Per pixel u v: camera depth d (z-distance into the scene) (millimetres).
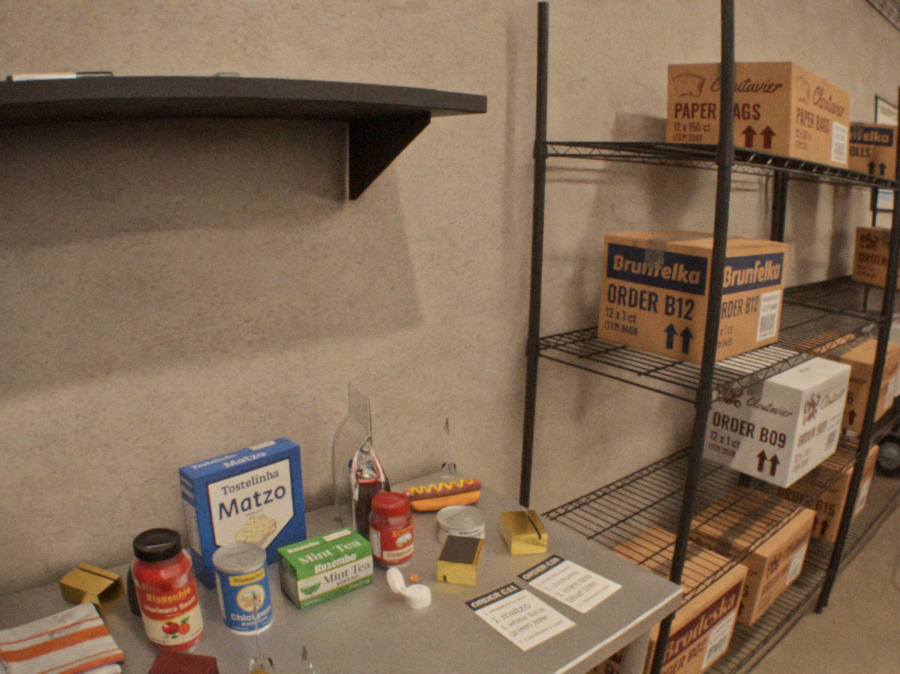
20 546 930
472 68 1295
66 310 921
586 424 1776
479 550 1066
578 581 1039
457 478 1407
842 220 2740
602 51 1521
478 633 916
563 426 1715
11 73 786
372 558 1082
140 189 955
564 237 1567
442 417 1446
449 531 1137
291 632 902
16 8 763
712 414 1936
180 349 1053
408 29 1184
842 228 2755
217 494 971
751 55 1971
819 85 1383
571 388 1702
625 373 1840
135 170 943
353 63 1132
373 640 895
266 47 1026
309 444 1249
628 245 1396
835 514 2256
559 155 1339
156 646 824
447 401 1445
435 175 1298
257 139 1057
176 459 1086
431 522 1226
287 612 947
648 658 1420
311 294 1186
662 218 1804
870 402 1961
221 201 1044
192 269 1038
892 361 2262
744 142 1393
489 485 1587
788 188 2299
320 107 893
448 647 885
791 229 2376
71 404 953
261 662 794
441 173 1306
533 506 1710
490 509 1278
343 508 1149
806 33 2223
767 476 1806
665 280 1335
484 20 1286
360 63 1141
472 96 966
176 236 1009
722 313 1303
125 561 1056
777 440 1768
